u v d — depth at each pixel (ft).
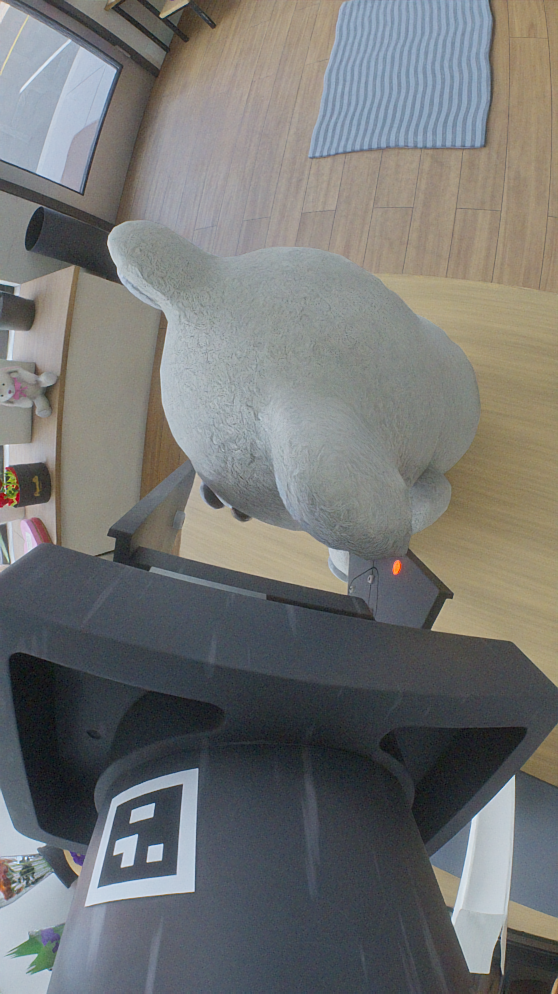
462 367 0.526
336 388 0.258
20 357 4.248
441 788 0.208
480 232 2.562
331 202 3.198
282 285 0.268
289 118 3.194
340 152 2.992
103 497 4.819
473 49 1.977
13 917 2.921
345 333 0.258
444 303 0.825
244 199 3.708
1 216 3.480
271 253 0.298
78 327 3.713
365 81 2.636
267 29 2.981
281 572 1.219
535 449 0.772
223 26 3.278
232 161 3.692
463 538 0.898
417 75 2.360
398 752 0.170
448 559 0.926
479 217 2.531
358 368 0.260
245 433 0.284
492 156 2.309
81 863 3.347
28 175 3.493
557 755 0.797
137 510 0.241
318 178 3.206
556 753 0.798
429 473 0.545
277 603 0.191
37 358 3.951
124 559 0.208
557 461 0.748
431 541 0.945
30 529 4.202
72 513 4.434
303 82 2.988
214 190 3.903
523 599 0.830
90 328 3.850
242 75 3.346
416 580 0.293
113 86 3.676
